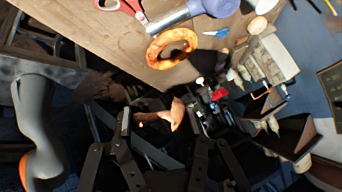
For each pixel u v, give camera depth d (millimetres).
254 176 1357
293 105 753
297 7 364
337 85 300
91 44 249
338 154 301
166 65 443
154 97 2247
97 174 76
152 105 2832
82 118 2731
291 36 515
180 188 79
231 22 414
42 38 636
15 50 224
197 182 79
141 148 1769
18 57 235
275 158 1414
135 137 1818
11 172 1396
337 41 228
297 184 757
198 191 72
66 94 579
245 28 503
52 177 257
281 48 509
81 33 209
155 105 2817
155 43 327
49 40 697
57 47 756
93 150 86
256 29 454
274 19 516
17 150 526
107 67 1625
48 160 275
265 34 525
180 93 1075
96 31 226
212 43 511
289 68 486
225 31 460
